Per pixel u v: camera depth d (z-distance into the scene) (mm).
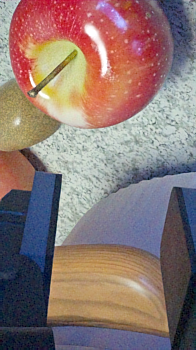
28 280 114
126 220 329
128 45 260
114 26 257
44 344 93
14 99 339
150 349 247
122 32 258
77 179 417
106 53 260
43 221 133
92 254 253
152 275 242
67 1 259
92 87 268
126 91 269
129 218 328
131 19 259
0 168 382
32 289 112
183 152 363
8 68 378
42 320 105
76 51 282
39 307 108
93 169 404
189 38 313
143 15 262
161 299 241
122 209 342
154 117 356
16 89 342
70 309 267
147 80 270
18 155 402
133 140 374
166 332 248
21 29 272
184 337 131
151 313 244
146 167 383
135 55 262
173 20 310
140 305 244
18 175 389
